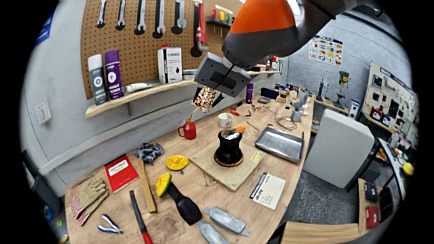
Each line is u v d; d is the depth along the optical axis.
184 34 0.598
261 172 0.498
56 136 0.214
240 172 0.483
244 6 0.179
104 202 0.283
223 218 0.301
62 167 0.238
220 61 0.293
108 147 0.483
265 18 0.168
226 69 0.303
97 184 0.316
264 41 0.207
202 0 0.557
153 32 0.464
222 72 0.309
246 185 0.443
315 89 2.432
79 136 0.335
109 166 0.444
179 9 0.494
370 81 1.117
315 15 0.125
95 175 0.382
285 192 0.393
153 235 0.240
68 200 0.180
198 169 0.518
